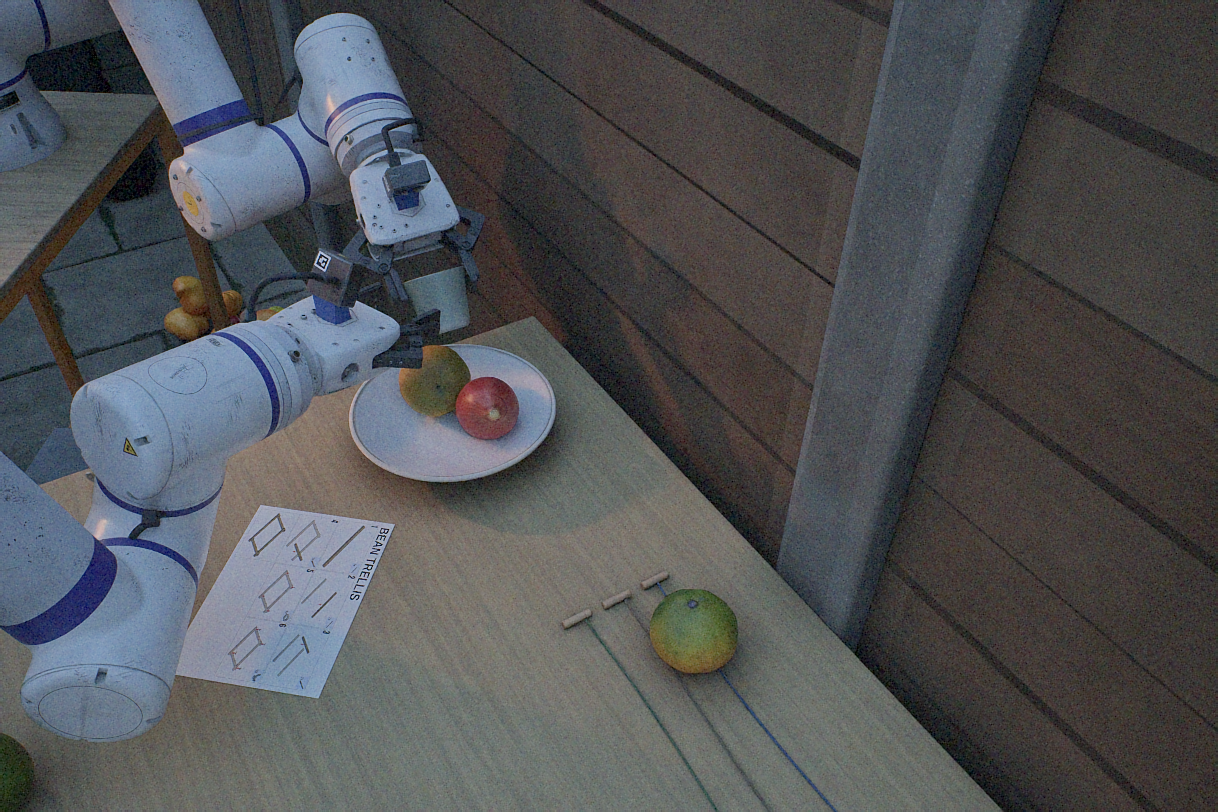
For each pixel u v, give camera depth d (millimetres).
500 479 1096
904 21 633
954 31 603
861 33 709
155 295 2764
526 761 848
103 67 3879
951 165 640
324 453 1120
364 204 1069
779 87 803
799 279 866
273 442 1131
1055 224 627
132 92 3717
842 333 792
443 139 1473
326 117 1102
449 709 883
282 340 857
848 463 844
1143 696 698
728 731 873
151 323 2669
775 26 782
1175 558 636
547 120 1168
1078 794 789
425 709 883
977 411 740
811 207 820
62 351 2090
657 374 1152
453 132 1430
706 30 858
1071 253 624
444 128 1455
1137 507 647
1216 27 506
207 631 938
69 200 1459
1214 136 525
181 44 1084
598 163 1100
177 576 800
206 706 880
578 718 880
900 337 736
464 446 1119
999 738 849
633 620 959
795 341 902
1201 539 615
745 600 980
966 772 851
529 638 941
